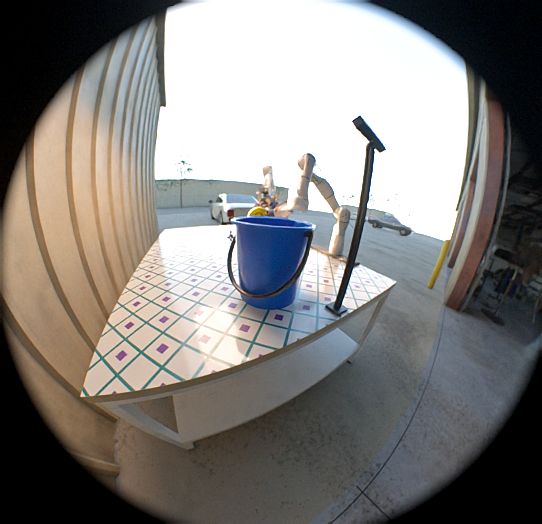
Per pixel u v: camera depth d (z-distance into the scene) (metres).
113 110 0.566
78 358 0.363
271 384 0.697
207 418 0.483
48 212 0.275
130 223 1.406
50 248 0.292
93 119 0.405
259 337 0.376
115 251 1.018
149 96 1.172
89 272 0.599
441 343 1.104
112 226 0.965
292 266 0.437
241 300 0.517
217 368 0.278
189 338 0.337
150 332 0.323
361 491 0.255
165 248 0.949
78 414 0.211
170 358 0.273
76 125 0.292
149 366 0.239
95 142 0.497
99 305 0.675
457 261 2.160
